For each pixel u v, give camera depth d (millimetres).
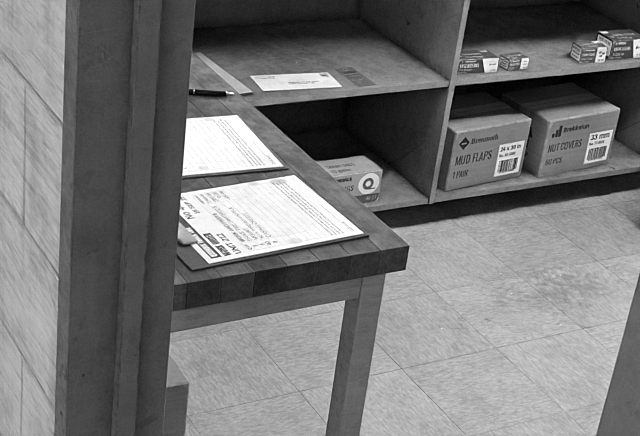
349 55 3967
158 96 1538
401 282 3846
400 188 4107
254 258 2007
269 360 3411
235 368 3361
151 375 1733
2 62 1744
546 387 3463
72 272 1595
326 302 2092
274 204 2163
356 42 4073
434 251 4036
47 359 1762
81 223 1569
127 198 1569
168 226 1633
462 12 3786
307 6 4167
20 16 1649
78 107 1493
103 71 1487
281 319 3590
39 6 1579
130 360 1686
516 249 4114
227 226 2078
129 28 1477
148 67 1497
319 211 2162
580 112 4298
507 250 4101
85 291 1618
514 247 4124
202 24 4013
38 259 1732
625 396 750
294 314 3621
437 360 3510
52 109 1593
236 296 1982
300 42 4012
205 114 2454
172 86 1540
